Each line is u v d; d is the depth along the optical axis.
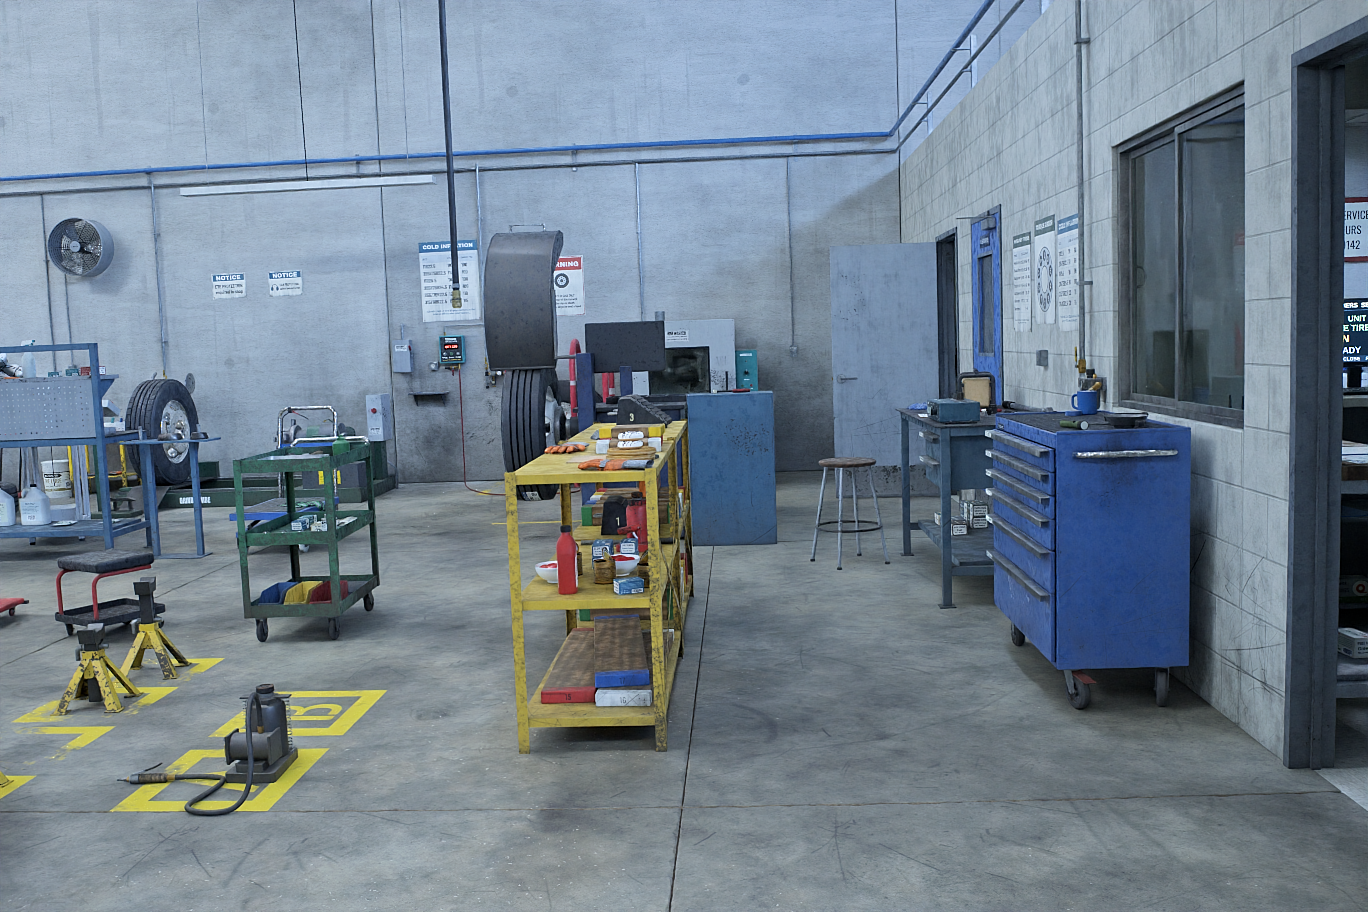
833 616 5.824
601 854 3.197
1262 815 3.263
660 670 3.962
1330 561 3.525
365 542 8.617
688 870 3.081
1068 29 5.736
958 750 3.890
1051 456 4.167
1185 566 4.157
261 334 12.286
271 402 12.351
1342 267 3.439
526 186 11.997
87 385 8.068
